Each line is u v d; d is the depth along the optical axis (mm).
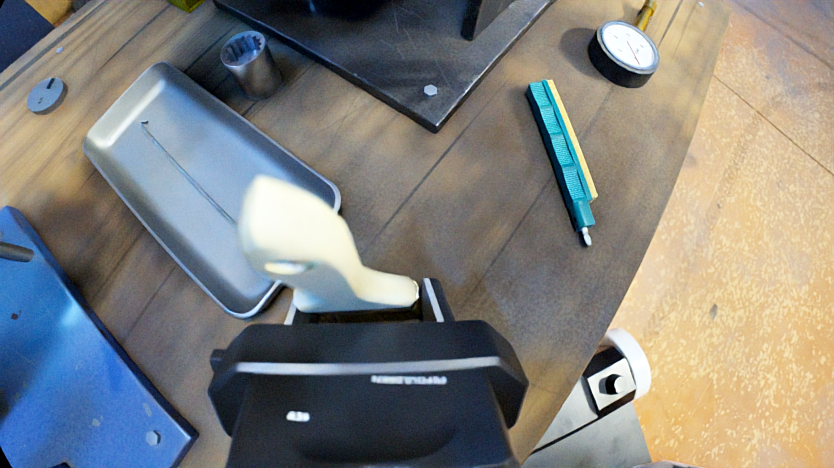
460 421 105
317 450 91
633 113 280
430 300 184
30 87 273
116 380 195
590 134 272
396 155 260
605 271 241
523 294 235
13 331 198
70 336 201
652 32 312
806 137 1280
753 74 1365
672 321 1027
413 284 155
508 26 285
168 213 239
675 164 269
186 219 238
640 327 1021
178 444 187
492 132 268
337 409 106
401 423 104
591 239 248
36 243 220
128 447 183
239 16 290
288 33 276
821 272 1092
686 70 301
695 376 978
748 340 1011
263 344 125
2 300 204
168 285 227
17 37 872
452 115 271
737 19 1478
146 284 226
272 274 80
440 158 260
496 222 248
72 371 194
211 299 226
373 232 244
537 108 264
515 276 239
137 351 213
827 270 1095
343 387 115
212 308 225
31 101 262
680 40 313
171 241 224
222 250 233
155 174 247
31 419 183
